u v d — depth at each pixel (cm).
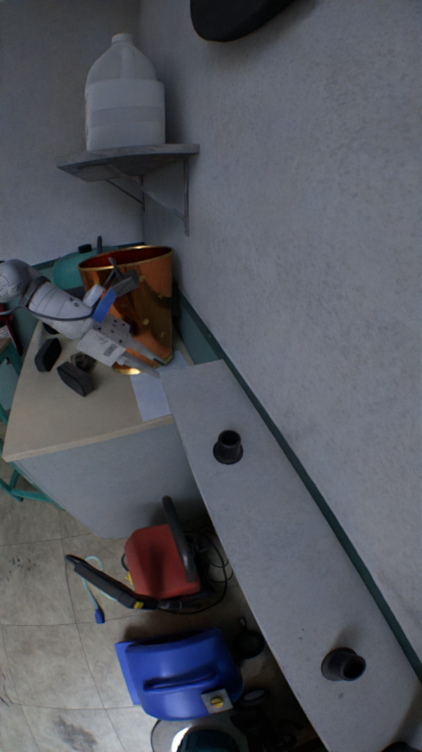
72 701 41.0
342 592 20.7
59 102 60.3
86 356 78.6
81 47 41.5
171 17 20.4
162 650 49.6
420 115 6.6
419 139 7.8
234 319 42.1
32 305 38.2
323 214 18.3
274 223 25.0
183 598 81.6
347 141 12.5
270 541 26.4
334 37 6.5
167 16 21.2
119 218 112.5
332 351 22.5
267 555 25.1
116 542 108.1
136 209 112.5
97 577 44.5
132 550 67.5
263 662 65.0
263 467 34.2
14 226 92.1
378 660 13.0
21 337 130.6
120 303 55.0
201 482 32.5
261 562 24.5
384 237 13.8
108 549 104.9
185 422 40.0
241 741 28.5
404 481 16.4
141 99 34.9
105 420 59.8
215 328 52.0
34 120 61.6
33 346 83.8
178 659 47.4
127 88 32.0
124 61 20.6
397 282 14.1
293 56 10.8
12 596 75.4
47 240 104.6
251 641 73.4
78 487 68.1
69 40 35.8
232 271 38.1
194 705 34.6
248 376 42.3
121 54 19.8
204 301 54.4
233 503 30.3
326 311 21.9
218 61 19.2
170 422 62.1
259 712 40.6
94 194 99.5
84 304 44.3
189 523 118.2
